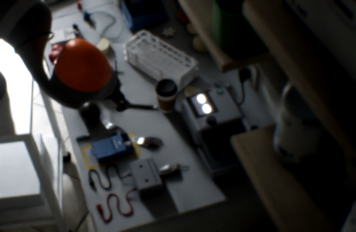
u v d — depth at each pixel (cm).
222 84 173.9
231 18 112.1
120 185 156.1
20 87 198.1
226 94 159.0
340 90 71.8
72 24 204.1
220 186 150.9
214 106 156.9
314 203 100.7
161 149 161.9
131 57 183.7
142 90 177.8
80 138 168.1
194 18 128.9
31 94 195.9
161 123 168.0
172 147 161.7
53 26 205.0
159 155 160.6
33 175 233.3
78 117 174.7
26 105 192.0
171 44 189.3
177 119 168.1
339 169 96.6
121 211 150.7
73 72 123.1
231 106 156.0
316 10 75.1
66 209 257.0
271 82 146.1
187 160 158.0
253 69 152.4
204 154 156.1
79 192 261.9
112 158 162.0
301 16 79.6
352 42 68.9
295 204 101.1
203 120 154.5
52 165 247.5
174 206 149.2
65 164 273.6
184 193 151.3
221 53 120.2
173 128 166.1
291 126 97.3
